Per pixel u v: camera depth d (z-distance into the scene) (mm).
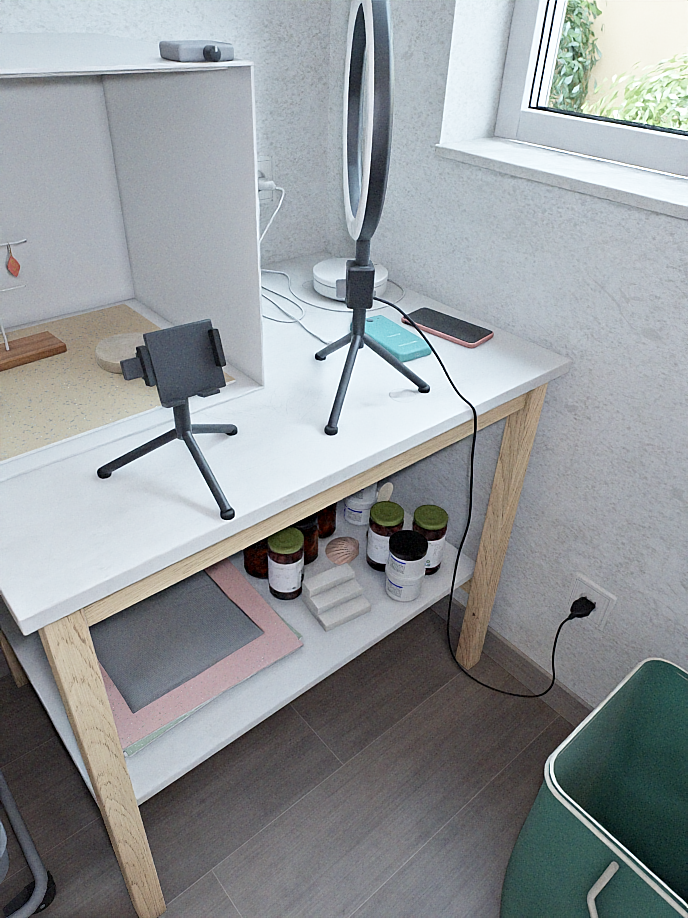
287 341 1072
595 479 1133
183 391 695
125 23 1004
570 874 861
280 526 820
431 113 1122
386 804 1233
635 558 1128
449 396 948
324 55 1244
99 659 1117
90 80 974
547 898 926
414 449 936
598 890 807
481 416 1015
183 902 1089
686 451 990
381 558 1317
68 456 791
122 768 824
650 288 944
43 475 763
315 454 818
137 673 1096
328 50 1245
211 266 931
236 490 754
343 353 1045
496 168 1047
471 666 1485
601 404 1072
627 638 1203
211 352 705
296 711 1383
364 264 833
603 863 801
